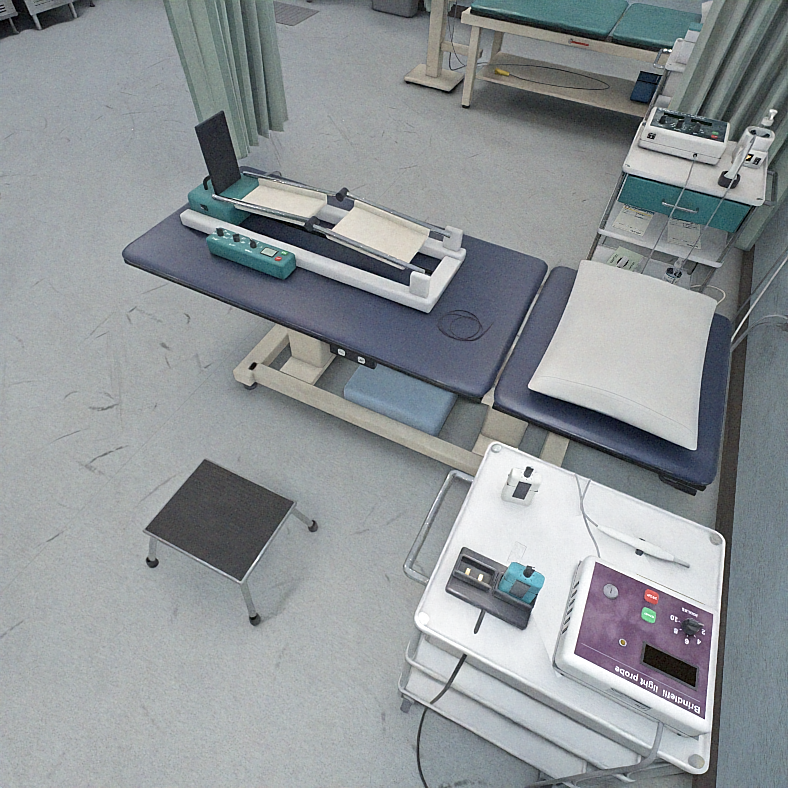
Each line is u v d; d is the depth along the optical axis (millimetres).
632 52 3297
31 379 2180
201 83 2650
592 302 1540
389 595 1700
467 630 896
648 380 1354
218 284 1689
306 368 2144
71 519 1811
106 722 1454
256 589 1692
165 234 1834
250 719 1472
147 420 2080
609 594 857
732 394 2281
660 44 3191
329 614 1655
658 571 977
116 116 3635
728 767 1328
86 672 1526
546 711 1054
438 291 1663
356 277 1666
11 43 4304
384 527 1845
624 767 851
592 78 3888
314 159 3410
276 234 1860
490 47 4801
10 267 2607
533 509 1044
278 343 2227
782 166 2374
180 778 1385
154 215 2940
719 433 1418
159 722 1459
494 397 1466
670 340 1428
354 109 3889
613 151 3668
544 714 1051
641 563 985
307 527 1832
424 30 4995
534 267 1824
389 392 2010
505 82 3787
